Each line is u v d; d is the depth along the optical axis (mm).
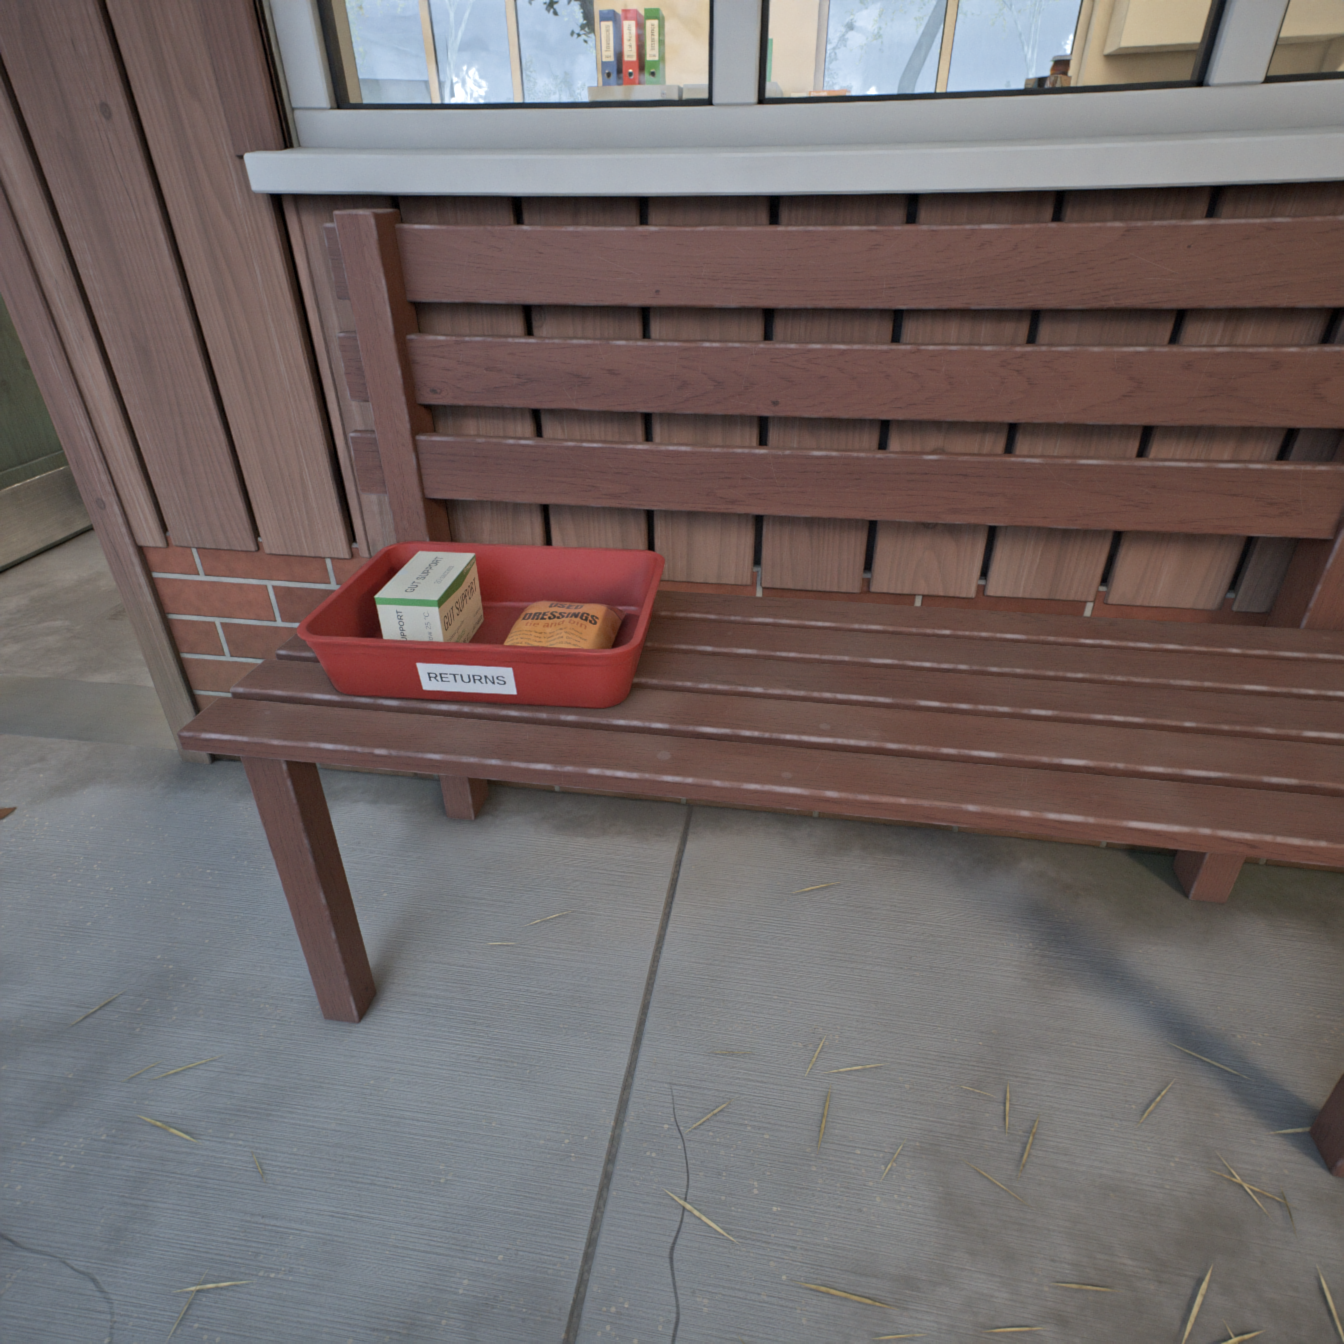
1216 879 1233
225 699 903
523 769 802
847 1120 967
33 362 1220
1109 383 961
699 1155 934
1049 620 1050
